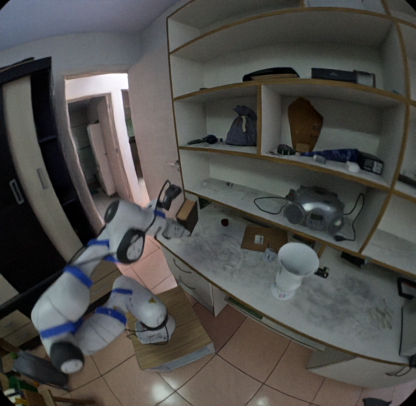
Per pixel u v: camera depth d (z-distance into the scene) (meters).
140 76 1.077
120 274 1.158
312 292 0.539
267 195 0.907
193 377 0.634
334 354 0.406
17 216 0.480
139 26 0.845
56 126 0.562
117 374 0.567
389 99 0.195
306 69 0.480
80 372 0.466
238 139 0.754
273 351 0.752
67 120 0.922
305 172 0.727
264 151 0.617
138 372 0.624
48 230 0.682
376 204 0.373
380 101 0.251
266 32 0.397
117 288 0.448
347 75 0.274
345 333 0.320
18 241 0.490
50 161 0.880
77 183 1.177
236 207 0.814
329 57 0.374
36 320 0.146
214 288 0.835
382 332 0.225
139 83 1.125
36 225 0.593
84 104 3.150
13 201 0.449
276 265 0.715
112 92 1.752
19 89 0.296
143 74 1.047
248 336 0.901
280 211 0.743
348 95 0.342
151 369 0.447
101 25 0.619
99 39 0.754
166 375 0.636
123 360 0.689
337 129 0.523
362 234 0.441
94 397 0.314
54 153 0.890
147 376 0.608
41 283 0.617
